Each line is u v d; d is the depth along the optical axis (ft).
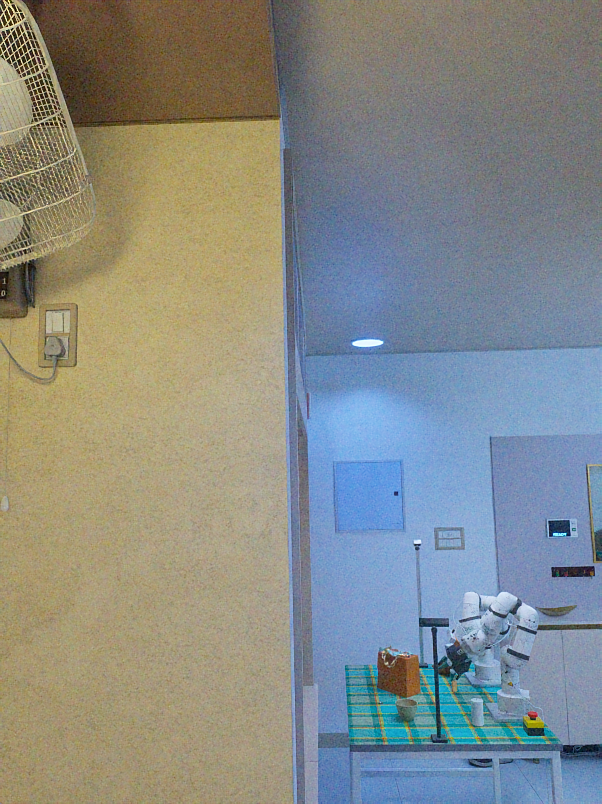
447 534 14.730
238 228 4.714
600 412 14.994
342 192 6.696
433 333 13.404
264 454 4.514
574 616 13.685
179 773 4.277
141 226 4.735
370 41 4.389
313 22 4.194
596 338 14.291
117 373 4.609
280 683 4.329
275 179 4.752
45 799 4.279
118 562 4.451
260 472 4.500
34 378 4.620
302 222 7.453
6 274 4.514
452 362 15.220
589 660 13.167
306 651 10.152
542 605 14.455
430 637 14.494
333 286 9.962
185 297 4.663
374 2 4.030
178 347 4.620
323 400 15.191
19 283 4.541
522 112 5.295
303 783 4.692
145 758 4.294
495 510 14.728
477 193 6.796
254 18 3.771
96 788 4.279
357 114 5.267
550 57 4.603
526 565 14.567
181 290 4.670
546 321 12.584
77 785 4.285
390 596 14.622
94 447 4.550
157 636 4.386
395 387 15.184
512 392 15.101
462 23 4.236
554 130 5.584
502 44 4.452
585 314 12.101
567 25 4.278
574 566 14.530
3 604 4.437
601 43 4.466
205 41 3.958
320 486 14.954
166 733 4.310
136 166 4.791
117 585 4.433
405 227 7.675
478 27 4.277
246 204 4.734
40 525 4.494
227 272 4.677
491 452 14.912
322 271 9.230
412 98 5.062
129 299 4.671
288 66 4.634
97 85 4.369
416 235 7.938
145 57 4.094
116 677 4.360
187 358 4.609
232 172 4.767
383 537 14.781
